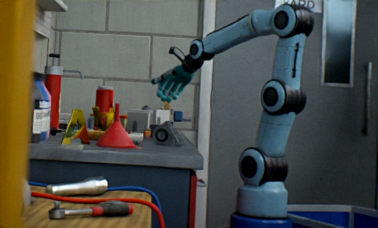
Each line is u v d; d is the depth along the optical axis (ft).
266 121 9.296
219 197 13.686
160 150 8.081
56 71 10.479
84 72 13.948
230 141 13.725
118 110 8.245
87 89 13.928
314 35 13.730
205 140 13.707
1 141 0.834
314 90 13.680
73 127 8.261
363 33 13.679
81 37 13.985
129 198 6.477
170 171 7.589
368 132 13.394
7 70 0.838
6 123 0.835
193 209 7.566
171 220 7.564
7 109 0.836
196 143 13.755
